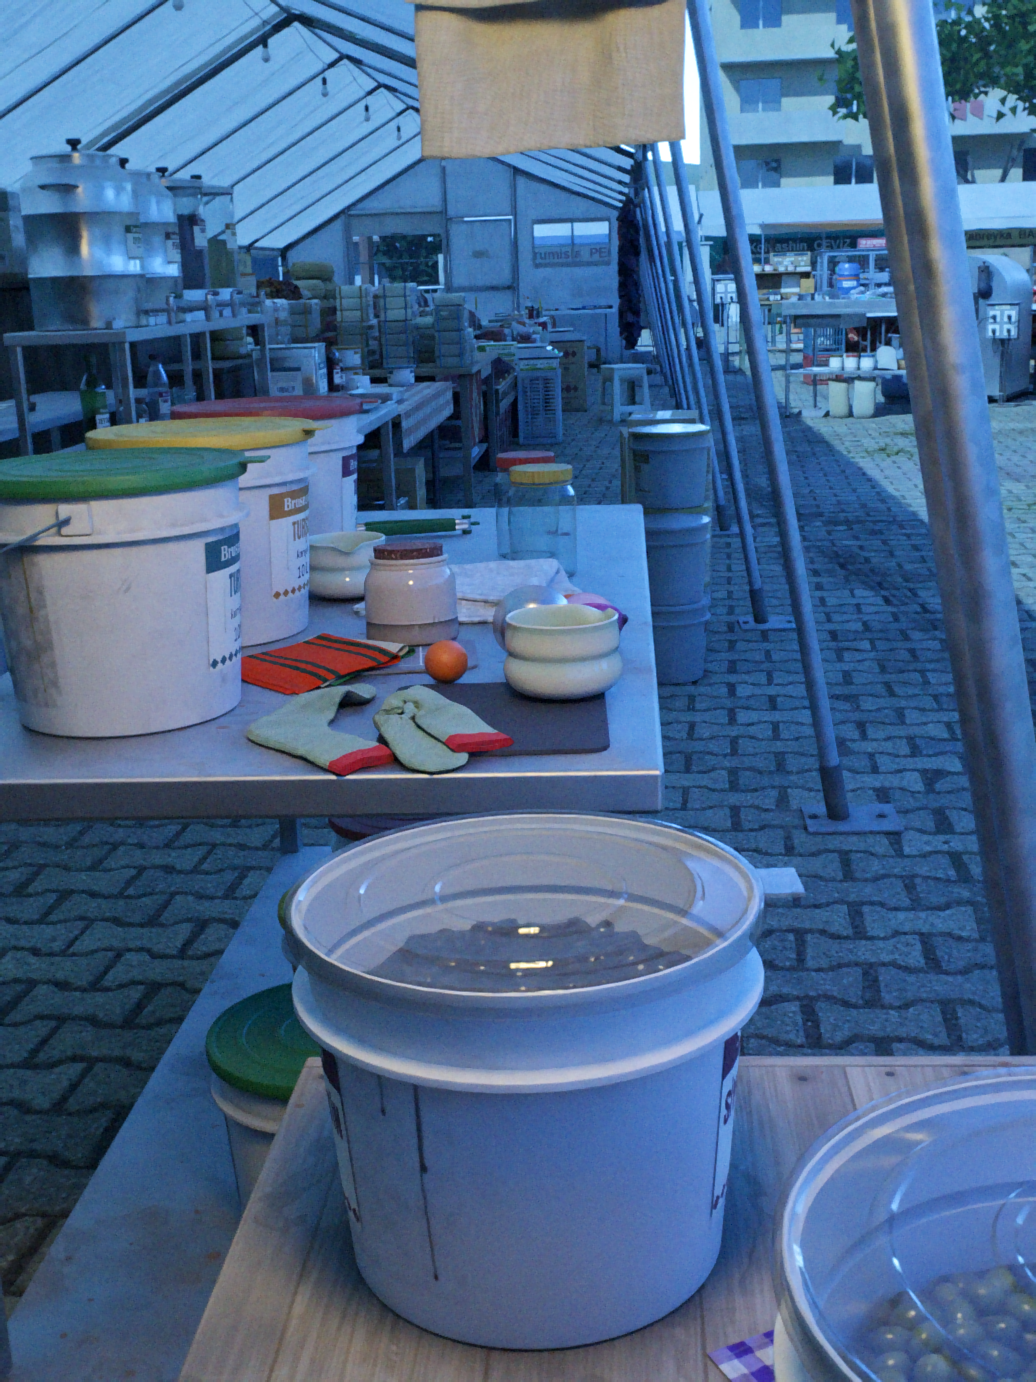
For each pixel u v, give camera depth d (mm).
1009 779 1286
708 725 4230
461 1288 854
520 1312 851
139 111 10713
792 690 4552
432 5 1387
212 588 1433
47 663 1406
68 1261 1692
